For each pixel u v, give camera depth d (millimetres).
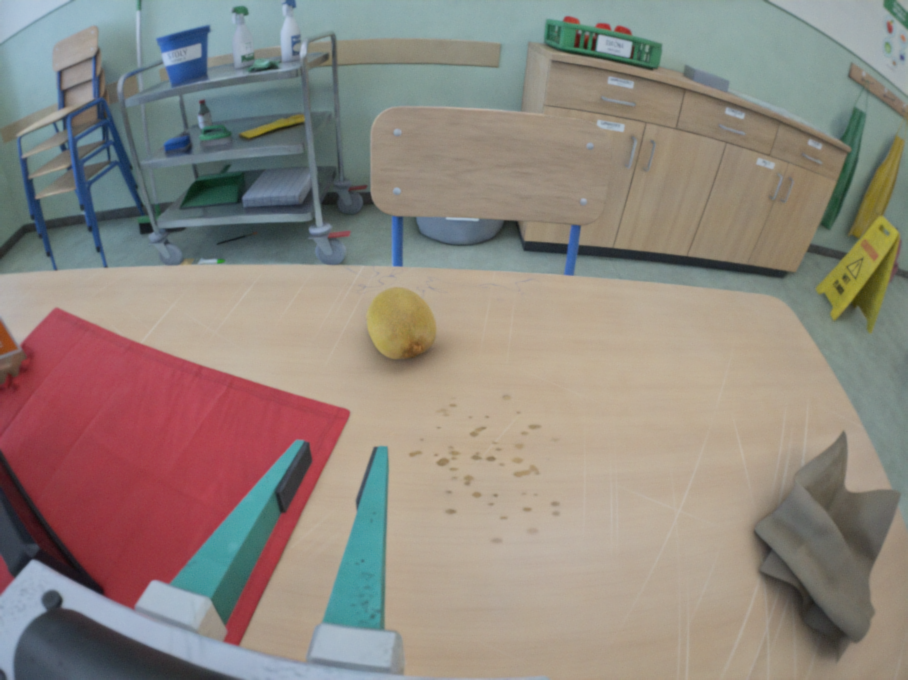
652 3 1352
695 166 1466
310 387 294
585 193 628
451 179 618
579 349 332
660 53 1232
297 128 1523
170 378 289
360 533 109
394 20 1490
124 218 2075
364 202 2106
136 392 276
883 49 1098
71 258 1772
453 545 217
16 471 205
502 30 1518
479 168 610
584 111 1361
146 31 1368
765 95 1554
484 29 1518
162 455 241
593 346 335
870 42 1114
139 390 278
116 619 55
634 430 276
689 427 277
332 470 248
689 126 1352
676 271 1816
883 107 1363
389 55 1597
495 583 201
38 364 284
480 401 292
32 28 1129
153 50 1446
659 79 1229
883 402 1221
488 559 212
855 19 1060
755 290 1763
